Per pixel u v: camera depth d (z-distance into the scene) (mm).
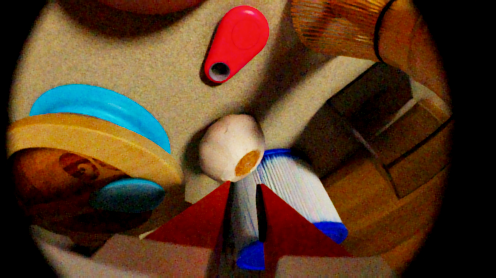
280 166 183
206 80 140
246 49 118
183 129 166
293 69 143
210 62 122
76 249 1197
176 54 125
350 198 208
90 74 123
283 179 171
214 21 115
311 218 145
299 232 53
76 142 92
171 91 141
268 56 134
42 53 108
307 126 184
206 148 133
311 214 148
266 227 66
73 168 154
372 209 185
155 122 155
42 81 119
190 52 125
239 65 125
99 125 93
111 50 116
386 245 161
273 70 142
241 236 162
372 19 72
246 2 110
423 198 151
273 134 185
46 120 85
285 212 66
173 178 121
